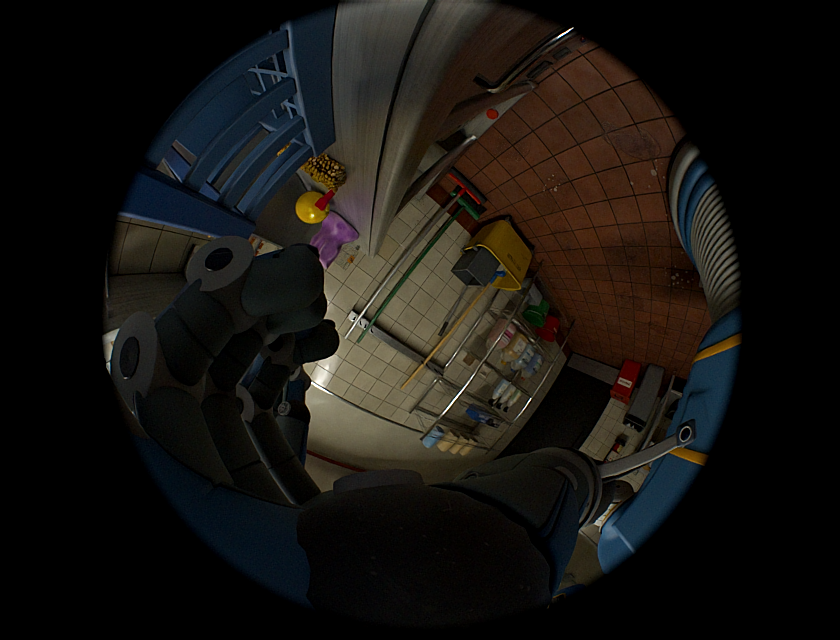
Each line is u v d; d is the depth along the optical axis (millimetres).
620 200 421
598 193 498
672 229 238
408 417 1511
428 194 1254
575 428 1520
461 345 1510
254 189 84
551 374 2105
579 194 591
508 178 832
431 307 1406
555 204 761
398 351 1381
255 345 59
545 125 405
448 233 1353
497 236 1043
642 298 653
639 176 250
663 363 677
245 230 86
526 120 439
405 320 1360
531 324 1786
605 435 1128
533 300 1501
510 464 87
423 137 86
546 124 398
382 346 1338
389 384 1402
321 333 95
